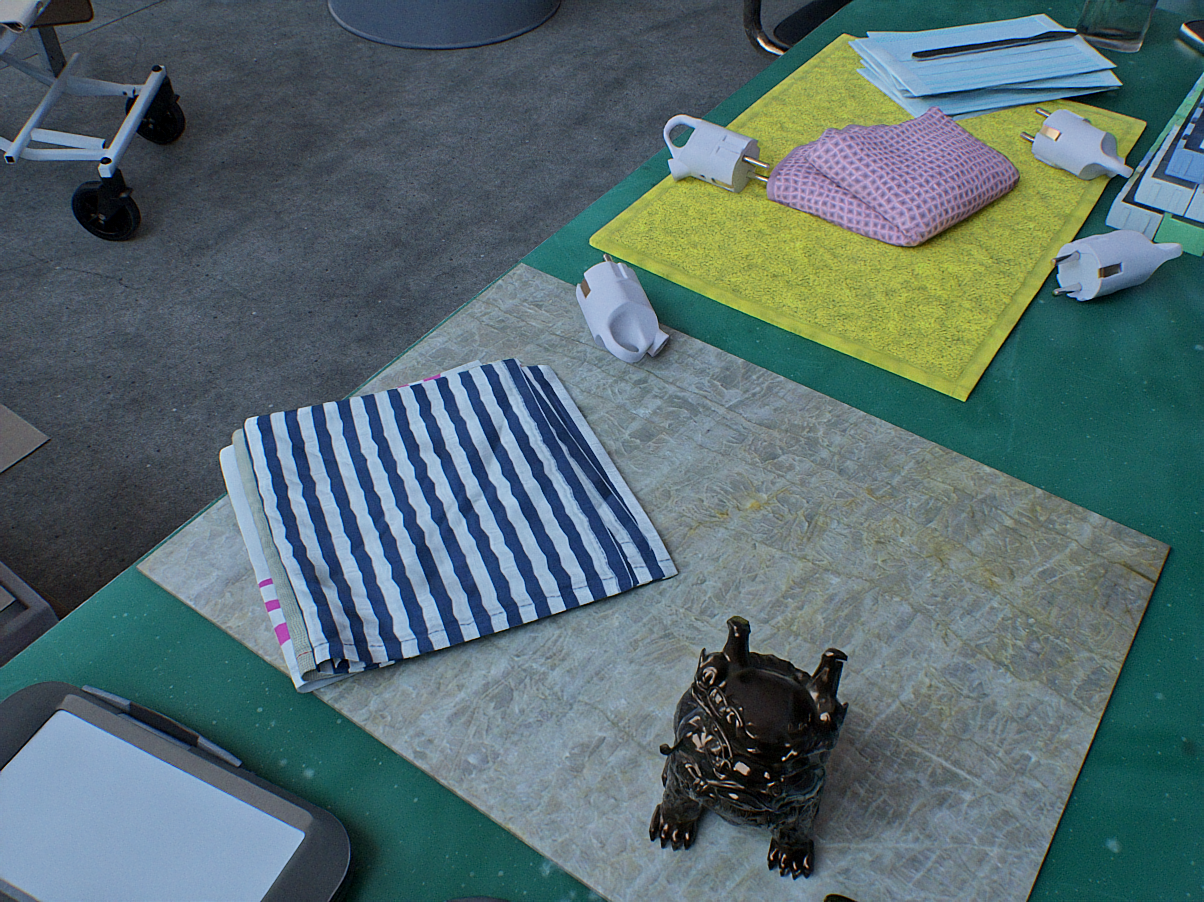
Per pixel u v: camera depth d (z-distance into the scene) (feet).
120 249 6.758
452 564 1.595
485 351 2.004
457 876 1.319
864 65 2.838
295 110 8.031
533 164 7.525
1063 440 1.868
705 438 1.848
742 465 1.804
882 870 1.320
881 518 1.725
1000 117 2.650
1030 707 1.484
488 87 8.317
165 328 6.212
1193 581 1.653
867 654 1.542
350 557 1.602
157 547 1.678
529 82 8.382
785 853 1.310
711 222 2.309
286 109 8.040
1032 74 2.665
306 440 1.763
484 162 7.537
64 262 6.655
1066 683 1.511
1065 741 1.447
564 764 1.416
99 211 6.626
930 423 1.895
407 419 1.811
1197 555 1.690
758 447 1.834
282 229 6.931
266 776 1.409
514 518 1.660
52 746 1.375
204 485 5.352
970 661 1.536
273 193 7.229
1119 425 1.897
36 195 7.183
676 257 2.217
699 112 8.076
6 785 1.337
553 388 1.907
